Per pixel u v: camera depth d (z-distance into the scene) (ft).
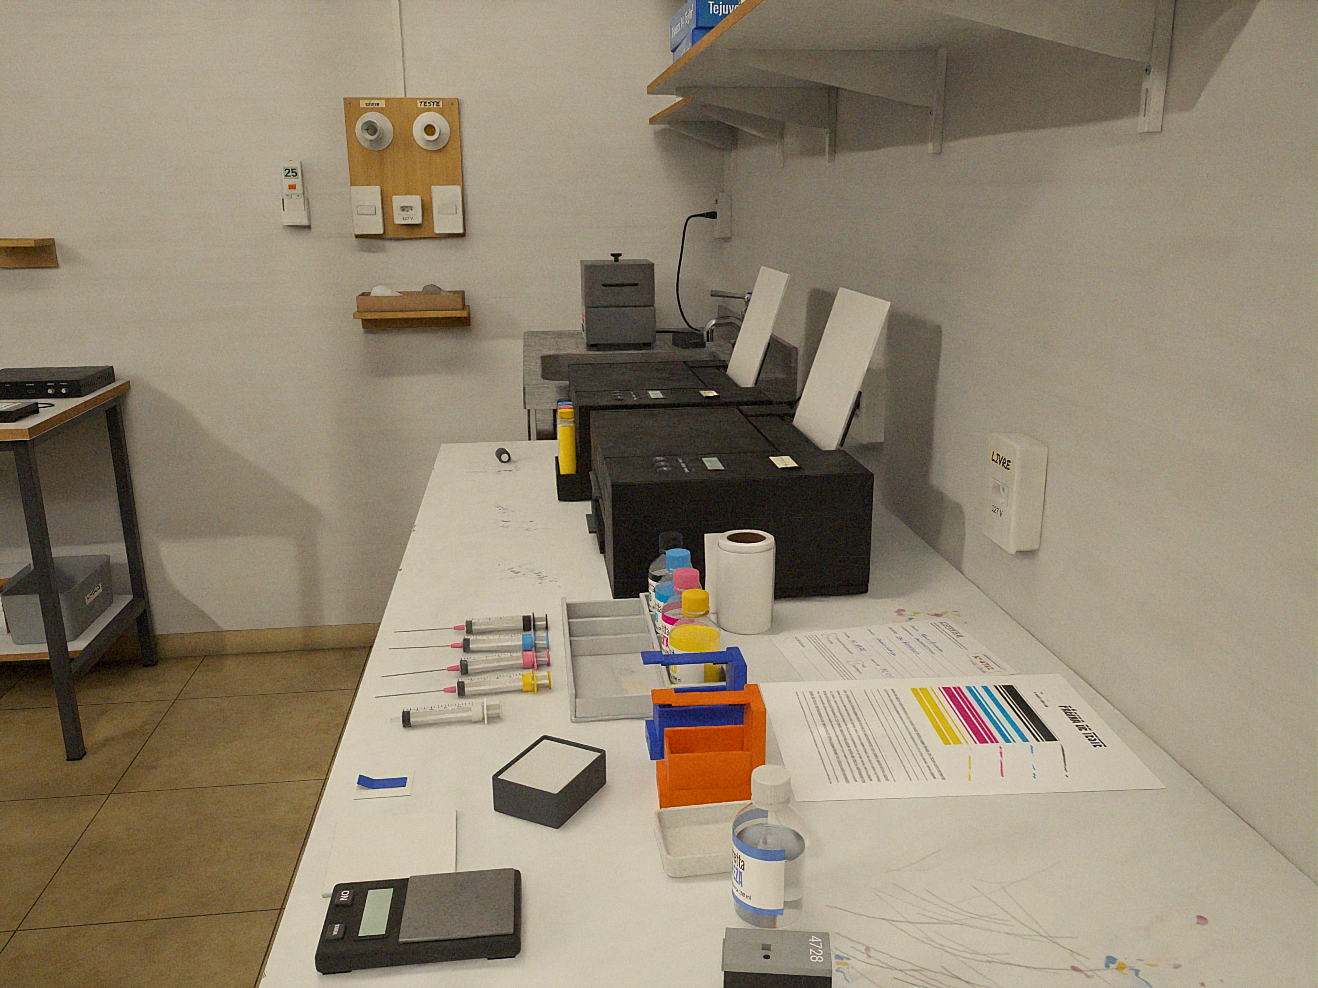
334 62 8.721
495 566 4.525
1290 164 2.424
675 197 9.334
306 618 9.930
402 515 9.784
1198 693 2.846
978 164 4.091
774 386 7.015
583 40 8.907
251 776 7.827
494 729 3.152
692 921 2.317
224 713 8.780
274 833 7.127
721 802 2.742
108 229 8.845
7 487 9.291
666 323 9.615
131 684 9.313
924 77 4.375
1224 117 2.646
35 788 7.690
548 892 2.417
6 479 9.272
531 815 2.676
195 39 8.554
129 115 8.640
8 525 9.377
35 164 8.651
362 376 9.411
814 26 3.685
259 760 8.048
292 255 9.074
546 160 9.122
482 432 9.672
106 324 9.038
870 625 3.883
